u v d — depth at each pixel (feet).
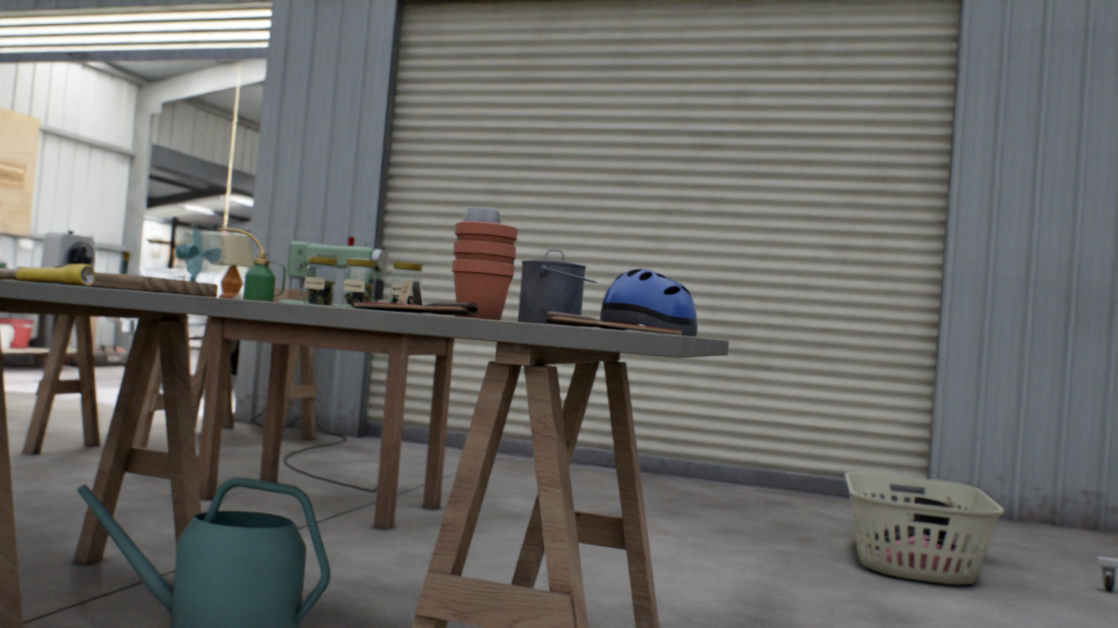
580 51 16.878
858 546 10.246
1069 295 14.049
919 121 15.126
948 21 15.058
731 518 12.484
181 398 7.750
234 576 6.126
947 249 14.591
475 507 4.946
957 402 14.479
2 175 26.073
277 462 12.251
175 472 7.656
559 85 17.017
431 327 4.758
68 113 28.536
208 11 19.347
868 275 15.251
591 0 16.865
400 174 17.832
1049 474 14.050
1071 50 14.229
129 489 11.103
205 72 30.544
